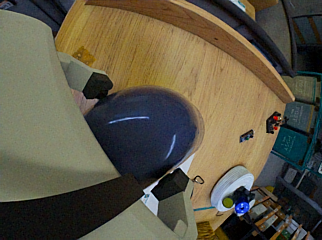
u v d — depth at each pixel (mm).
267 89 306
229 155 326
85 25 179
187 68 242
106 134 61
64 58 57
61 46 178
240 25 227
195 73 247
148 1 150
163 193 61
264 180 2076
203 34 212
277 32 322
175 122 74
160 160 68
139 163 63
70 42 181
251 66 248
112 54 207
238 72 268
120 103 70
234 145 321
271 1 217
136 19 197
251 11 286
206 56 243
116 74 219
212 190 343
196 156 298
